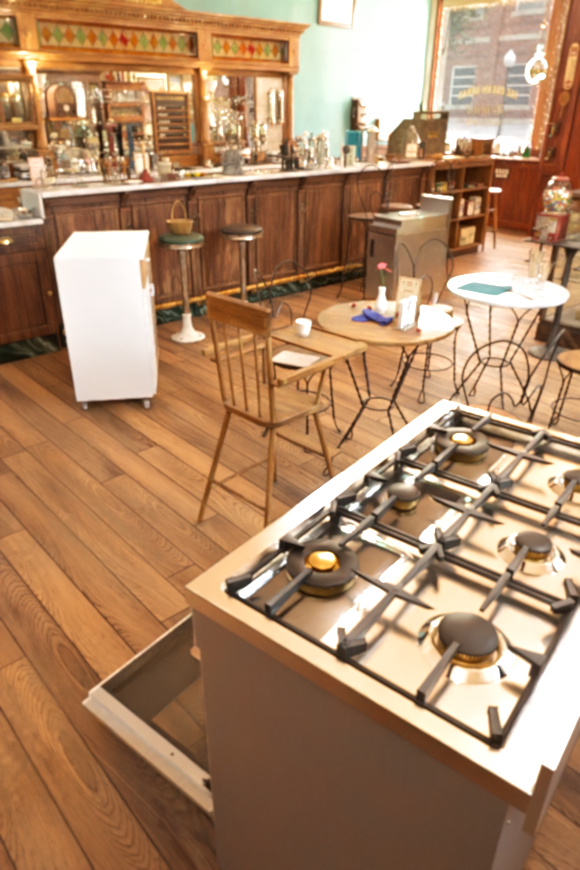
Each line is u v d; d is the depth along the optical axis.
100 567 2.438
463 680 0.942
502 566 1.180
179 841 1.532
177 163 7.559
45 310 4.409
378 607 1.019
